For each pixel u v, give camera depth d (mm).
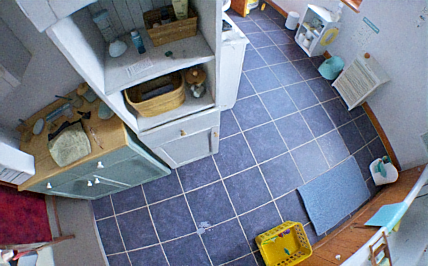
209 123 874
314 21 1778
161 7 495
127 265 1124
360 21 1265
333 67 1884
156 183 1403
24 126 631
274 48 2040
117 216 1281
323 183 1396
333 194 1358
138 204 1331
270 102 1714
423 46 703
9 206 593
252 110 1674
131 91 706
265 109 1681
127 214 1294
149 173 1170
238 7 2256
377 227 829
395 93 1229
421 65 808
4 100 436
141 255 1169
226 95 1439
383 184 1383
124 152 717
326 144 1554
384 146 1549
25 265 802
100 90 425
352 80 1512
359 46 1451
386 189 1271
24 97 517
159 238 1235
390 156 1485
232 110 1670
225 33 960
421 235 759
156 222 1283
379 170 1302
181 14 474
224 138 1564
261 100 1722
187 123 785
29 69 436
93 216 1260
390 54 1111
